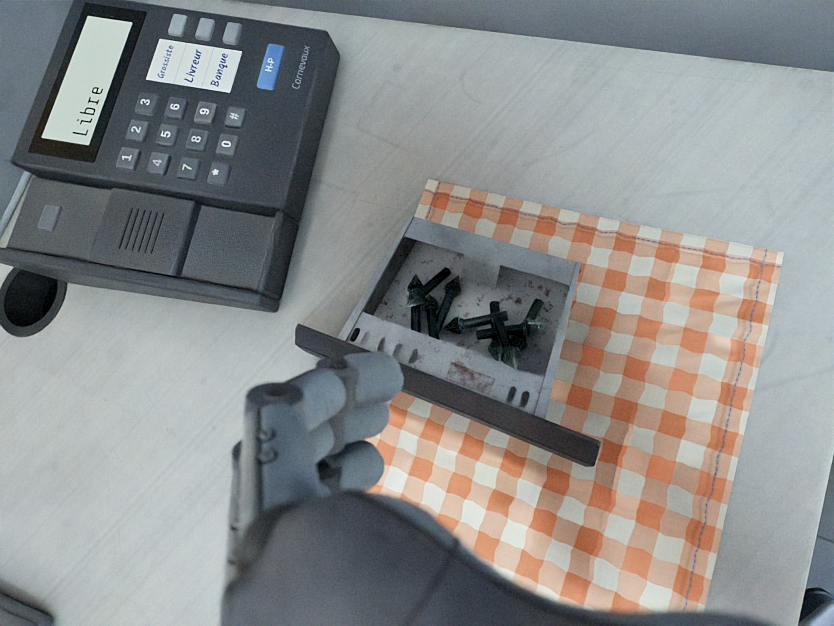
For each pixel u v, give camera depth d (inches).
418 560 2.21
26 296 15.74
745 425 9.48
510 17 13.51
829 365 9.42
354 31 14.42
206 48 13.01
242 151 12.37
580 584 9.49
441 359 9.76
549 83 12.42
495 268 10.41
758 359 9.71
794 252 10.07
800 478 9.09
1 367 14.48
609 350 10.44
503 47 13.02
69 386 13.70
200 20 13.09
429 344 9.93
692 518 9.31
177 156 12.35
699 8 11.27
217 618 11.07
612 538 9.54
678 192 10.95
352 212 12.88
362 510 2.43
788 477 9.14
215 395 12.51
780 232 10.23
